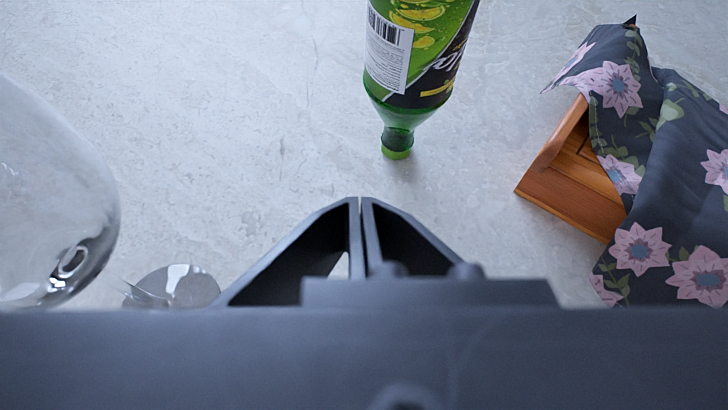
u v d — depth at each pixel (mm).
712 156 244
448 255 75
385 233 92
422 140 336
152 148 329
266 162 323
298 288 86
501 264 279
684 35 414
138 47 393
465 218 298
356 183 313
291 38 403
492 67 385
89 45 394
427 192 310
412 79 222
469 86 371
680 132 250
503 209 302
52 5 427
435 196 308
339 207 89
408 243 85
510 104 359
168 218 295
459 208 302
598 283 265
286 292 82
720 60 394
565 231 293
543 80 376
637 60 287
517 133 342
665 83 285
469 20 200
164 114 348
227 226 292
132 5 429
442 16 187
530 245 287
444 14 186
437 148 332
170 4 430
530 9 434
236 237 288
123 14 420
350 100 360
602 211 266
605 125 261
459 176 318
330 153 328
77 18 416
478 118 350
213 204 302
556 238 290
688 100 264
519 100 362
